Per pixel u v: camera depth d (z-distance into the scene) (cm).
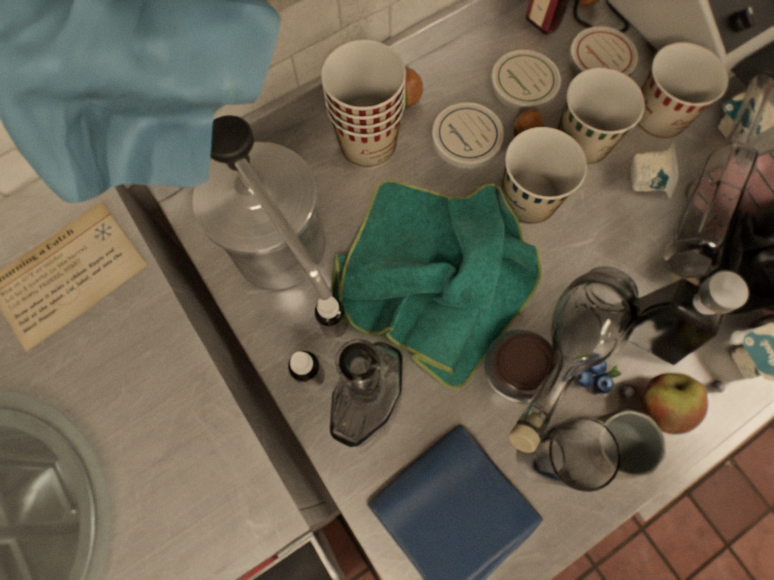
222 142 52.4
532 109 80.2
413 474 67.2
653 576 146.3
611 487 68.6
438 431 70.8
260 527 54.3
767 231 70.5
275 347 74.2
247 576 58.5
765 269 71.3
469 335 74.4
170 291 62.0
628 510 67.7
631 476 62.3
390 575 65.6
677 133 82.8
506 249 75.5
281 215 53.6
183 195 81.4
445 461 67.5
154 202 83.0
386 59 72.3
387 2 76.6
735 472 154.5
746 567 146.9
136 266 62.7
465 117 84.1
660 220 80.0
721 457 74.4
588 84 78.6
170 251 80.7
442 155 82.5
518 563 65.9
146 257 63.2
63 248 63.6
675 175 75.9
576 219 80.0
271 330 75.0
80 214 65.0
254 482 55.6
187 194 81.4
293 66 76.6
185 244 78.9
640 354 73.8
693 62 79.7
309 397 72.2
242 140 52.6
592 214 80.3
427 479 66.8
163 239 81.2
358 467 69.4
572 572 146.7
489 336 74.3
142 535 54.1
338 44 78.0
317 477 86.0
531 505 66.8
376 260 76.3
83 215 64.8
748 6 79.1
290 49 73.5
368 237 78.9
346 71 74.4
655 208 80.6
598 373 71.1
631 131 84.6
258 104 78.7
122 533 54.1
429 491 66.9
